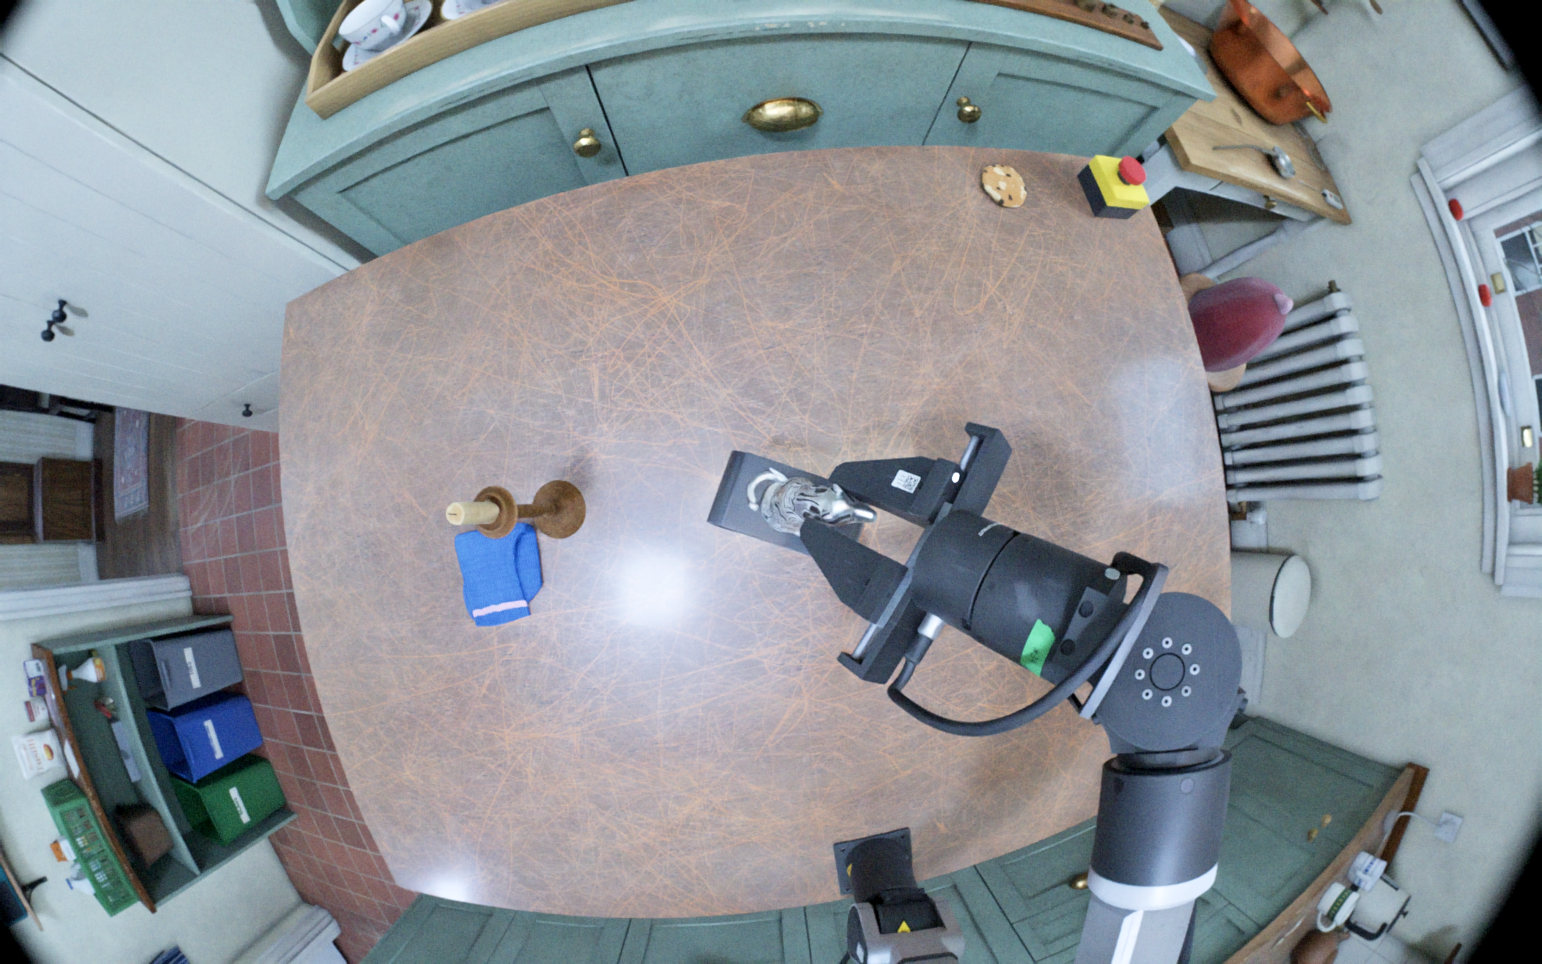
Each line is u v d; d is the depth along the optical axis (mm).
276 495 1230
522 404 485
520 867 453
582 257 494
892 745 464
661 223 495
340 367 489
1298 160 508
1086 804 455
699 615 473
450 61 356
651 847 457
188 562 1215
